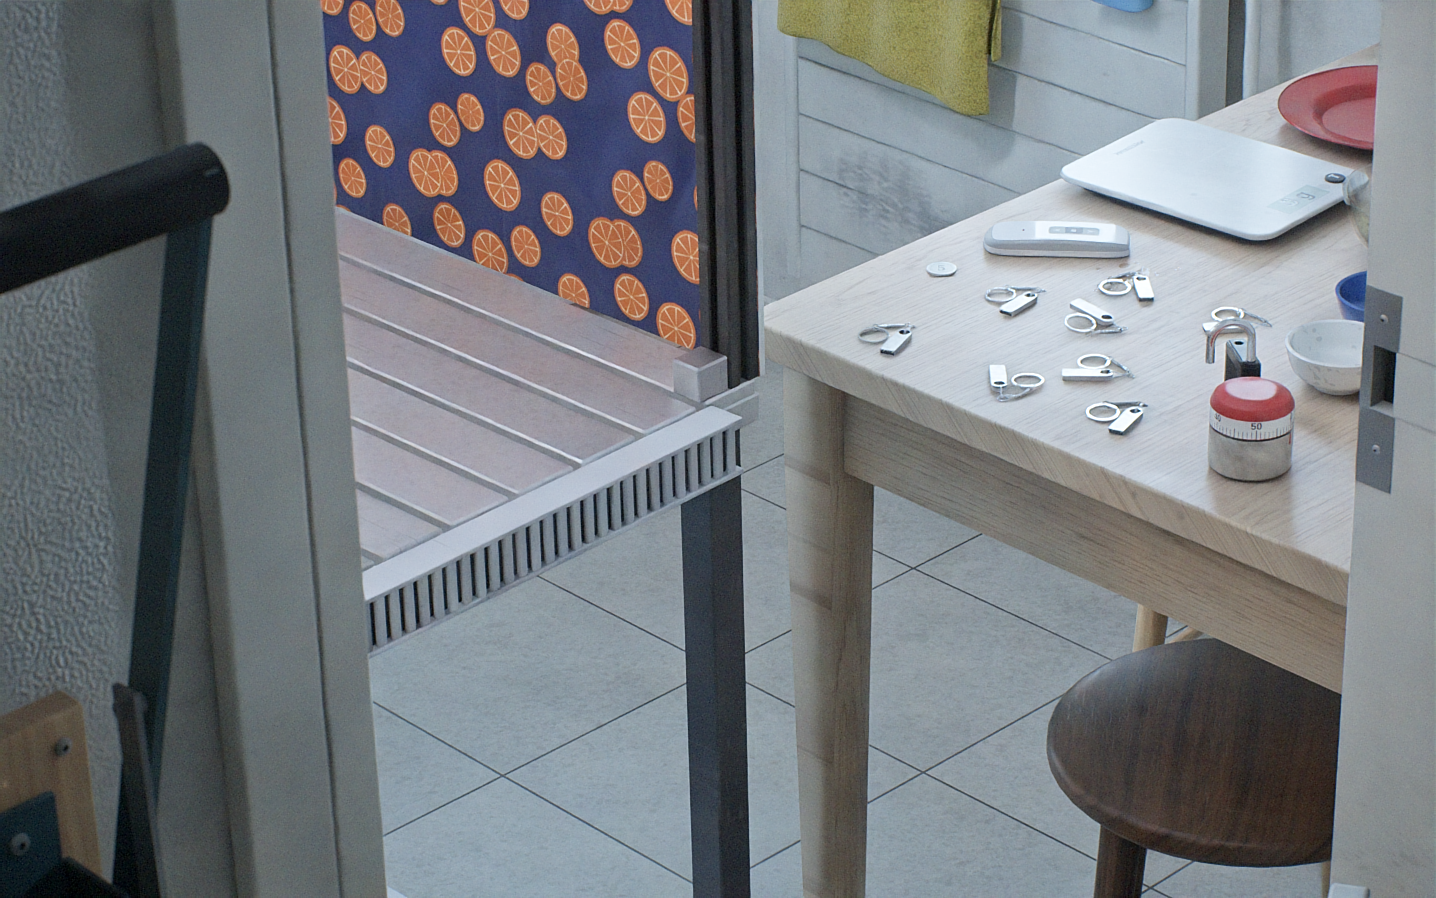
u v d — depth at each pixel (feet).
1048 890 11.963
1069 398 9.556
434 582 8.164
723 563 9.065
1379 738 7.994
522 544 8.328
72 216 4.031
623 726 12.918
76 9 4.549
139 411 4.818
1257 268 10.223
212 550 4.942
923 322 9.975
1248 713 10.062
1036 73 13.595
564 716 12.986
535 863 12.179
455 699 13.105
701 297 8.797
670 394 8.863
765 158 15.229
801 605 10.399
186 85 4.645
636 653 13.353
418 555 8.189
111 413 4.787
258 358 4.868
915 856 12.158
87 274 4.689
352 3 9.515
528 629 13.524
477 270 9.477
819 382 10.018
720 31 8.440
